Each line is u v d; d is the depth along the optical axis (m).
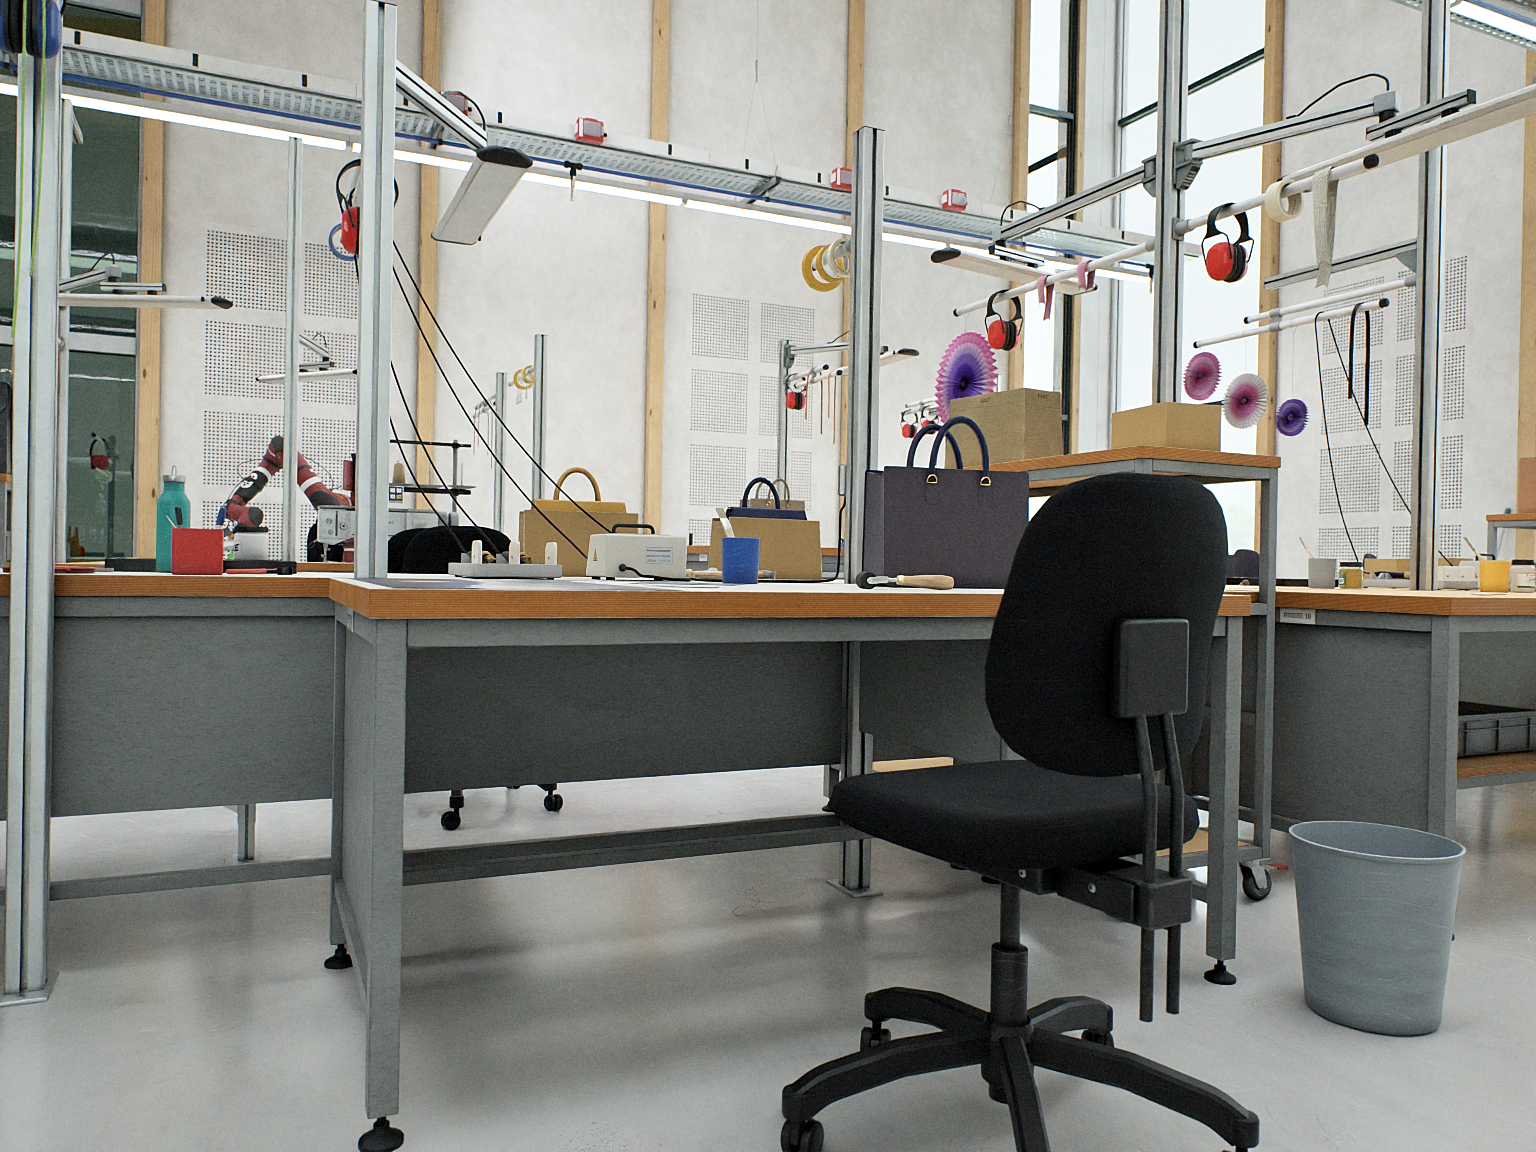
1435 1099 1.703
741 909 2.580
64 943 2.271
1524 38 5.098
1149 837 1.319
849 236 9.336
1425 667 2.513
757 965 2.220
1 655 2.055
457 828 3.309
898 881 2.835
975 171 9.986
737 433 9.019
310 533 6.872
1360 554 8.085
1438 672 2.467
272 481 7.547
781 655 2.744
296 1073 1.718
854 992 2.088
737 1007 2.007
